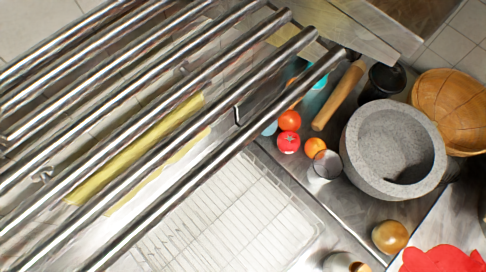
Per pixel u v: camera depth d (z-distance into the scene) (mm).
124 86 235
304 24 368
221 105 229
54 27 295
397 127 746
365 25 296
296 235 715
